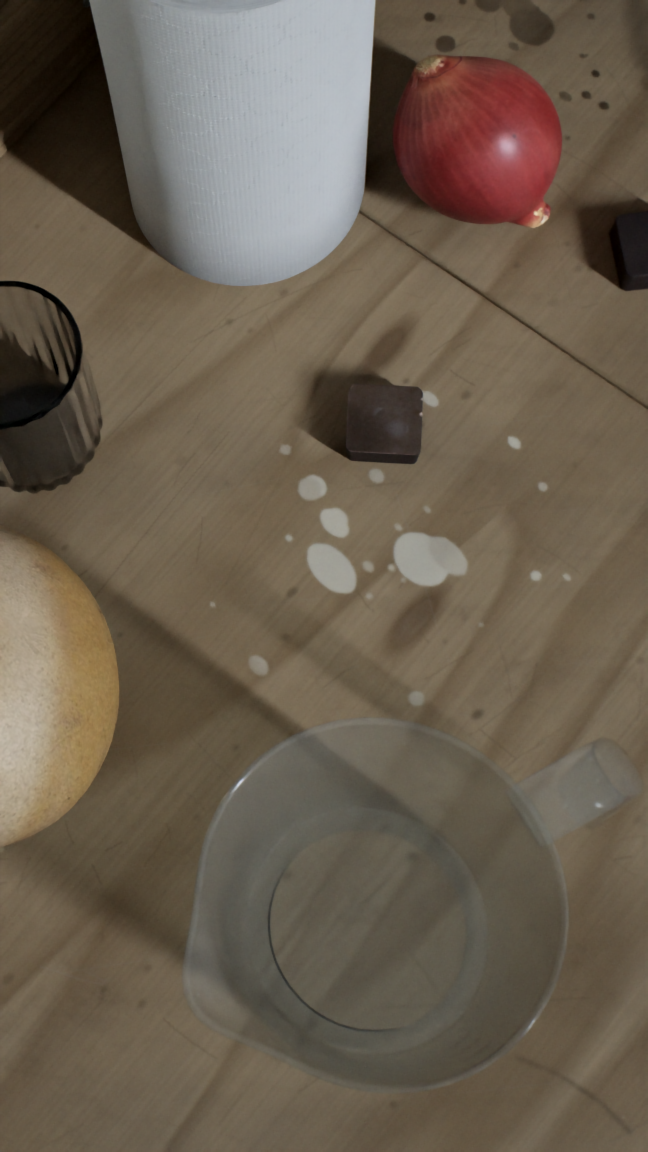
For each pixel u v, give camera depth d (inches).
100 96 33.85
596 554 29.23
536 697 28.59
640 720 28.20
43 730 26.05
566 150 31.85
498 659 28.90
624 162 31.58
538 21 32.85
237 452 30.89
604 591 29.00
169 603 30.15
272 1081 27.24
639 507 29.39
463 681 28.87
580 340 30.56
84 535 30.82
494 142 29.22
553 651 28.80
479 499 29.88
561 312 30.80
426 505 30.00
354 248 31.87
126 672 29.85
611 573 29.08
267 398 31.15
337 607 29.64
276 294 31.81
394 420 29.98
